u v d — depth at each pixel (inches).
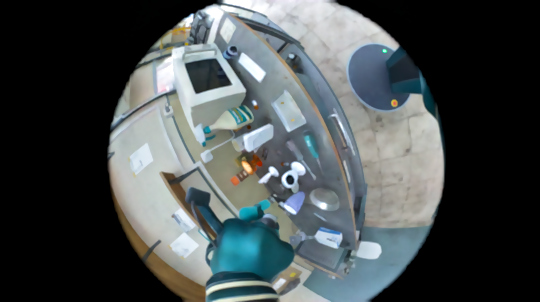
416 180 18.63
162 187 15.71
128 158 8.94
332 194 13.78
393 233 28.23
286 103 12.21
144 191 11.76
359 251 36.42
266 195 34.02
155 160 15.29
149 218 10.87
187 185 20.32
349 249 21.99
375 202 40.31
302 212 26.88
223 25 7.26
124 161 7.82
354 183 37.09
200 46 8.86
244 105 17.62
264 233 3.01
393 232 28.73
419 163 16.28
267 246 2.71
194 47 8.13
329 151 12.23
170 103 18.17
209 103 11.08
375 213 42.53
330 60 24.03
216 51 10.24
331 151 12.03
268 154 21.79
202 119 13.41
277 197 31.43
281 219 35.78
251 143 14.18
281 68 9.59
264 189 33.99
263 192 33.56
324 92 27.26
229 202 25.84
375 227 42.20
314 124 11.63
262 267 2.11
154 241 9.36
